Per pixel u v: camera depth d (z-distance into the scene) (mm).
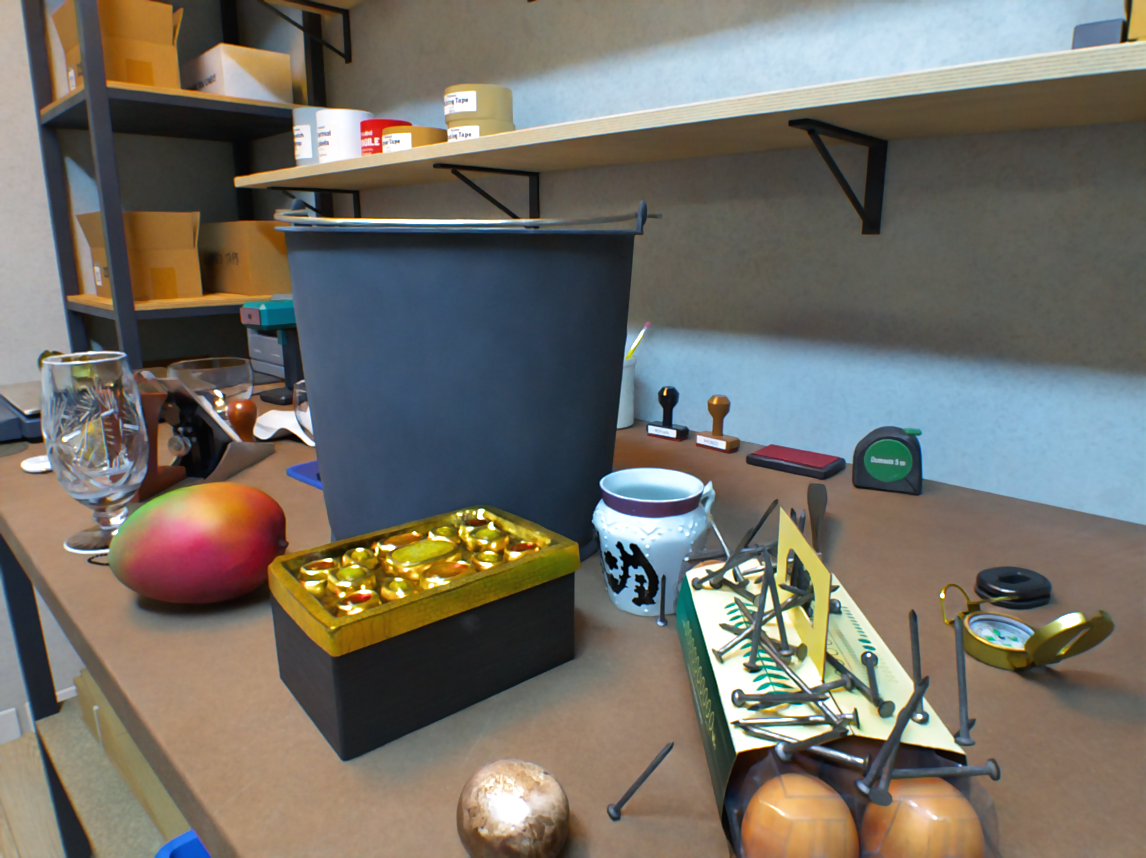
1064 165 688
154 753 391
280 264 1623
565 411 534
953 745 281
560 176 1145
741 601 364
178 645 472
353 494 548
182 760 365
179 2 1718
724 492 772
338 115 1277
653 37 982
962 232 762
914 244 798
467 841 297
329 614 359
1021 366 745
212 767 360
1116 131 654
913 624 283
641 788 349
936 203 774
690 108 693
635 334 1096
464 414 503
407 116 1392
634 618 511
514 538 472
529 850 289
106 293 1534
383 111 1443
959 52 732
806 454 864
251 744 378
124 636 482
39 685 1263
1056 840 314
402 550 429
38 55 1505
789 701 281
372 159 1079
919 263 797
